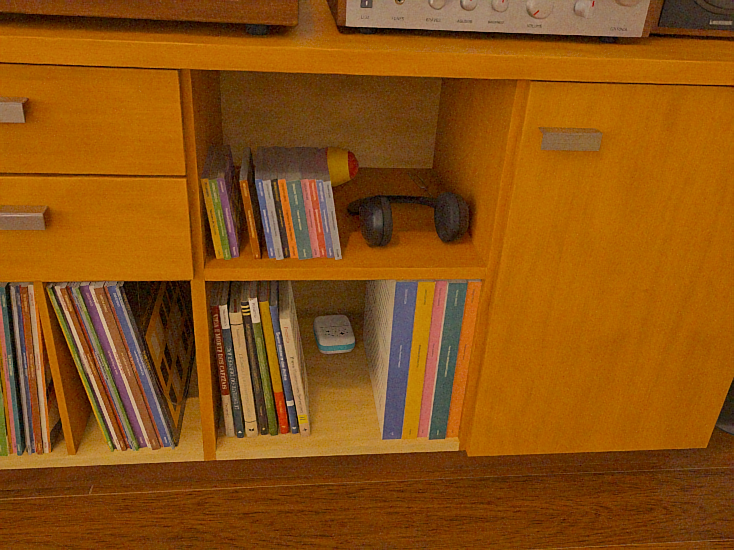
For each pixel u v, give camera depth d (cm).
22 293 97.8
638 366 113.8
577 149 91.1
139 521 116.3
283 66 82.7
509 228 98.5
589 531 119.8
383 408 117.5
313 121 132.9
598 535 119.2
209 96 107.8
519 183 95.2
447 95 127.4
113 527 114.9
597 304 106.7
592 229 100.1
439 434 119.8
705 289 107.7
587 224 99.6
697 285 107.1
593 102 90.8
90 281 97.2
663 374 115.2
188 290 147.6
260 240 104.2
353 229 112.6
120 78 82.6
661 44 97.9
